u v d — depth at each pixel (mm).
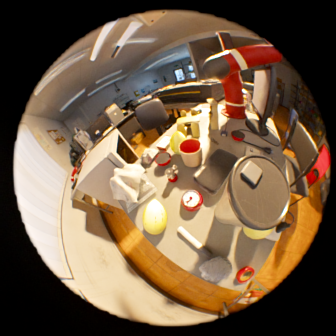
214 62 160
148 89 5137
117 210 1164
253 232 102
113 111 1289
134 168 292
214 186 227
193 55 1242
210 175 249
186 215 240
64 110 1269
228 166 245
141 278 426
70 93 841
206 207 235
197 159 290
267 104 145
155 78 4940
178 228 211
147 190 308
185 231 202
